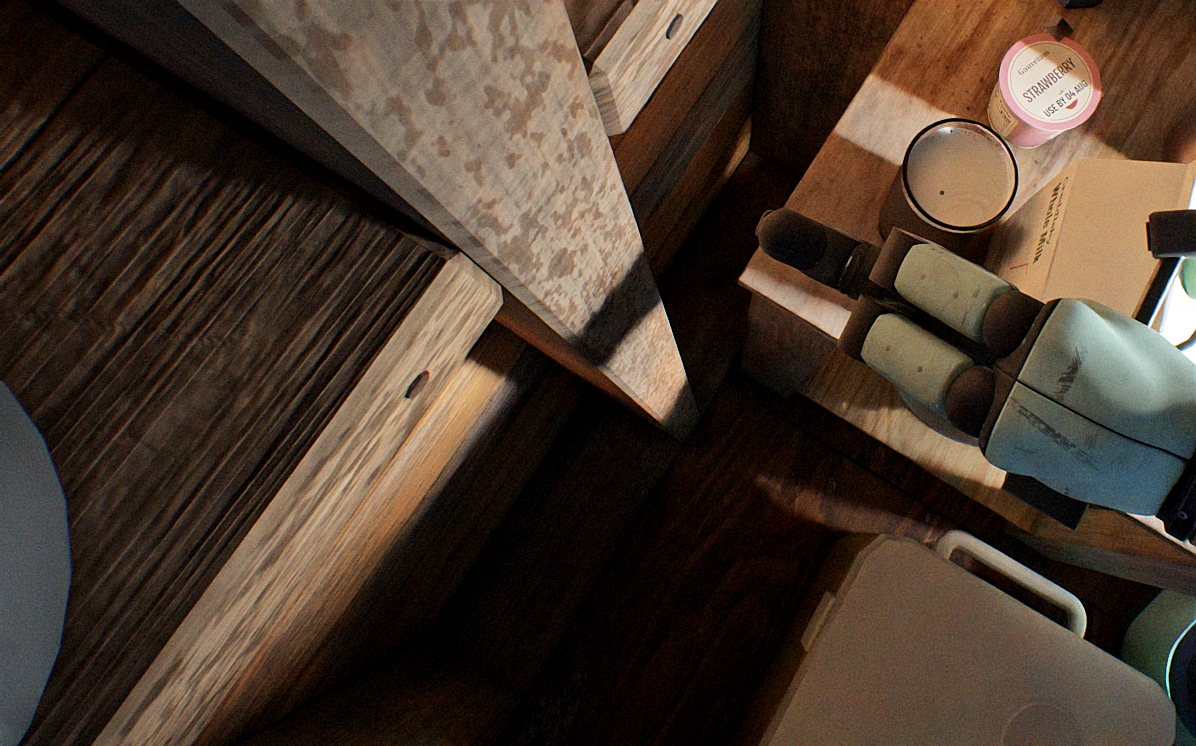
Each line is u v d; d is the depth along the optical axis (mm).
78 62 206
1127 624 1363
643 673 1363
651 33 233
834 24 1007
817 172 741
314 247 201
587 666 1358
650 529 1412
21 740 174
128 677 178
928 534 1453
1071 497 372
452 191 175
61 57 205
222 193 202
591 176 248
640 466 1390
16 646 166
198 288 197
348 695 986
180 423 190
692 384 1427
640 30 224
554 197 230
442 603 1272
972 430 357
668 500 1425
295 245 201
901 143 754
